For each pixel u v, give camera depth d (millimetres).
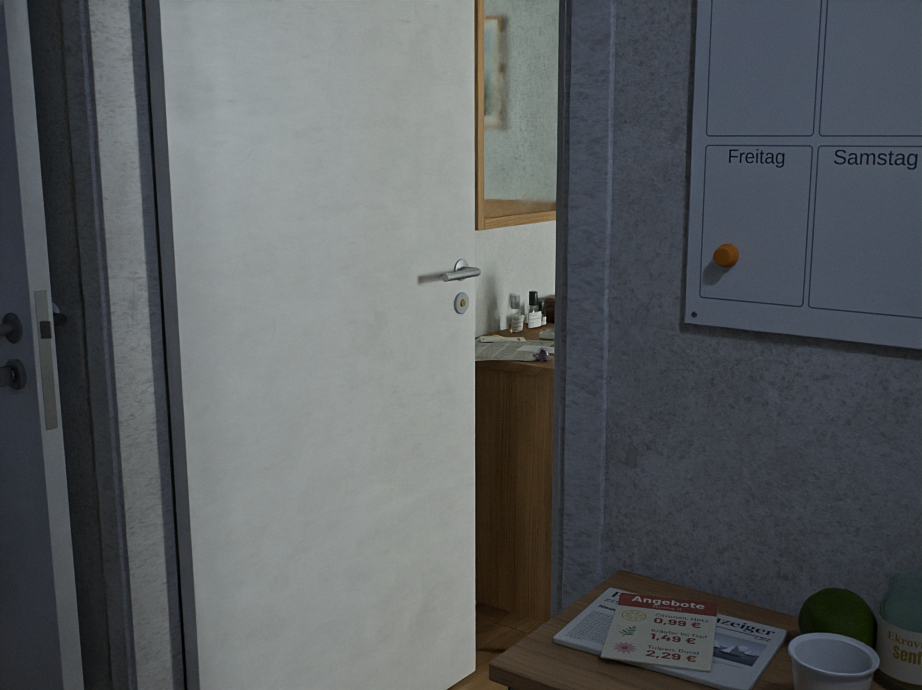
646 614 1102
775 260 1078
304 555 2152
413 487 2406
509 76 2921
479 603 3099
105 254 1753
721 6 1067
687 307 1144
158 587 1922
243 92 1886
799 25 1025
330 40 2038
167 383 2097
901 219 999
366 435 2258
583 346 1226
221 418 1936
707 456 1168
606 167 1171
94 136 1718
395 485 2355
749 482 1143
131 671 1909
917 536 1047
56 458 1774
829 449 1085
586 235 1200
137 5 1745
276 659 2124
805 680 881
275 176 1969
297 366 2073
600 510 1250
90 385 1827
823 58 1017
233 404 1955
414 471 2402
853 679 864
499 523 2748
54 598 1806
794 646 911
